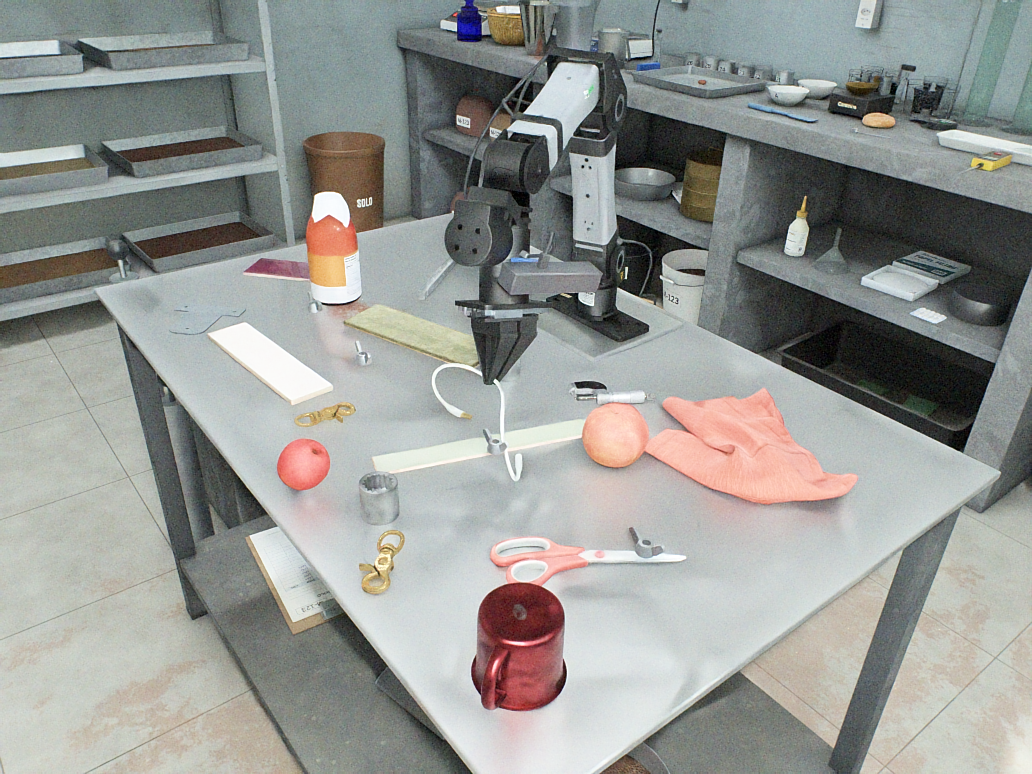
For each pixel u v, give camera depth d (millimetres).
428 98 3953
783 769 1383
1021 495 2361
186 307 1422
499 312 975
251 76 3517
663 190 3136
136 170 2978
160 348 1297
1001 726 1682
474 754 695
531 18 3190
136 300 1447
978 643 1874
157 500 2229
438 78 3941
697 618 835
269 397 1180
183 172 3076
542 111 1021
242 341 1305
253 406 1158
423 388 1214
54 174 2818
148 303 1438
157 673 1735
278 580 1723
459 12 3826
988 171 1975
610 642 805
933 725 1680
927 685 1767
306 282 1536
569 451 1085
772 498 986
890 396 2819
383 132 4011
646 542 760
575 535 940
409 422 1134
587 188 1232
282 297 1475
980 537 2195
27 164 3059
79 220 3338
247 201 3716
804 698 1728
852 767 1349
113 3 3095
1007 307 2240
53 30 3015
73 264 3193
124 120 3285
